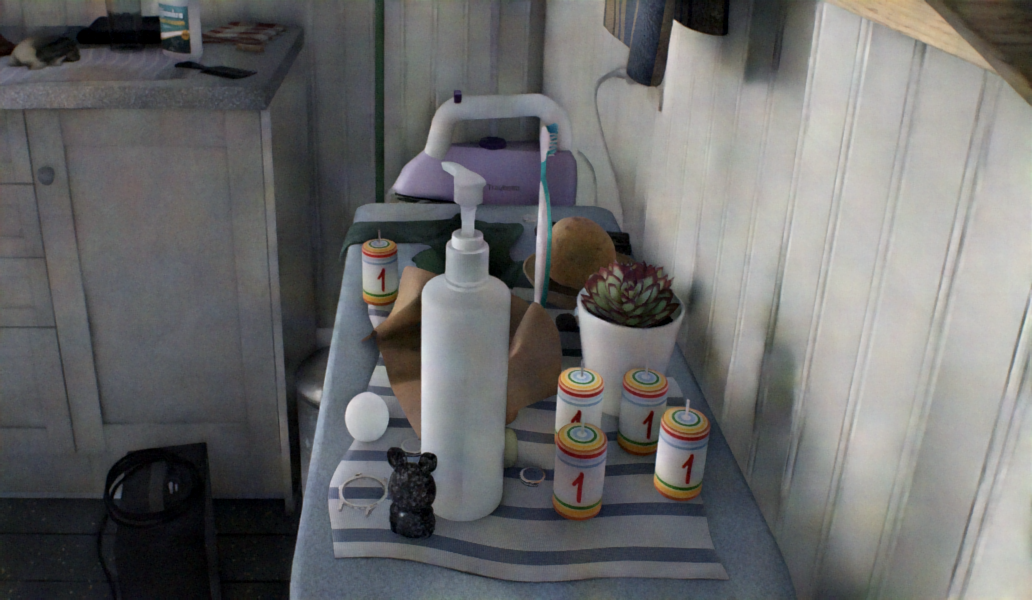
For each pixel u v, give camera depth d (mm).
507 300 649
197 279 1918
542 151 931
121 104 1723
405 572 648
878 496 618
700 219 1029
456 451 671
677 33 1119
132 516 1591
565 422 770
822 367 711
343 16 2292
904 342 586
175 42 1909
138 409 2024
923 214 563
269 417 2044
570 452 682
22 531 2050
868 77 633
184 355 1982
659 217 1208
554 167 1325
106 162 1811
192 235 1881
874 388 626
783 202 790
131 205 1848
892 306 602
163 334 1960
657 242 1218
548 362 853
